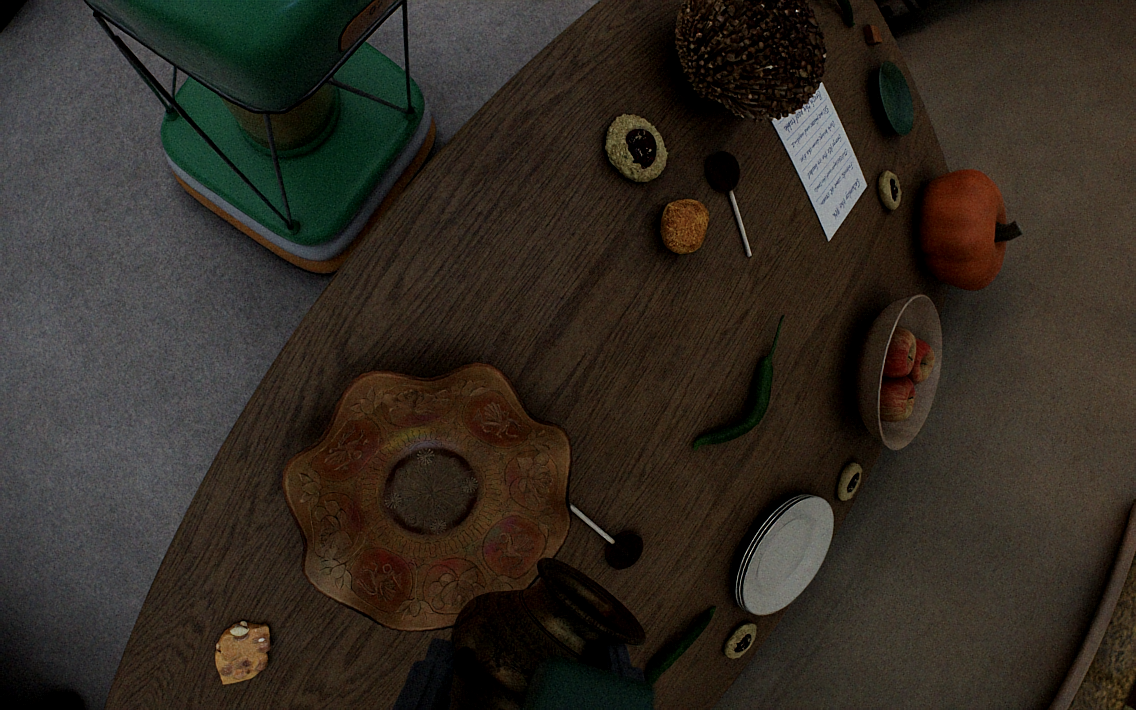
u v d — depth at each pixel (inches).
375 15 10.87
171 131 21.43
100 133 24.68
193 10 6.52
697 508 19.68
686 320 17.43
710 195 16.92
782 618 27.05
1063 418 19.03
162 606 10.63
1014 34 35.58
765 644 26.69
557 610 9.09
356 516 12.56
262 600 12.23
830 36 18.82
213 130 22.79
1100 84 23.28
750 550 21.20
